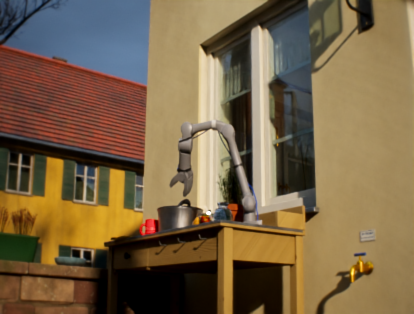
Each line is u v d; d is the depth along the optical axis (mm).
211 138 3789
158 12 4527
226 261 2369
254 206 2706
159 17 4499
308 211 2777
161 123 4234
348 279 2550
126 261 3129
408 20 2441
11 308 2956
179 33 4186
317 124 2856
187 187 2886
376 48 2584
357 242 2537
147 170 4323
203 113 3846
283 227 2605
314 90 2906
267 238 2555
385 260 2389
